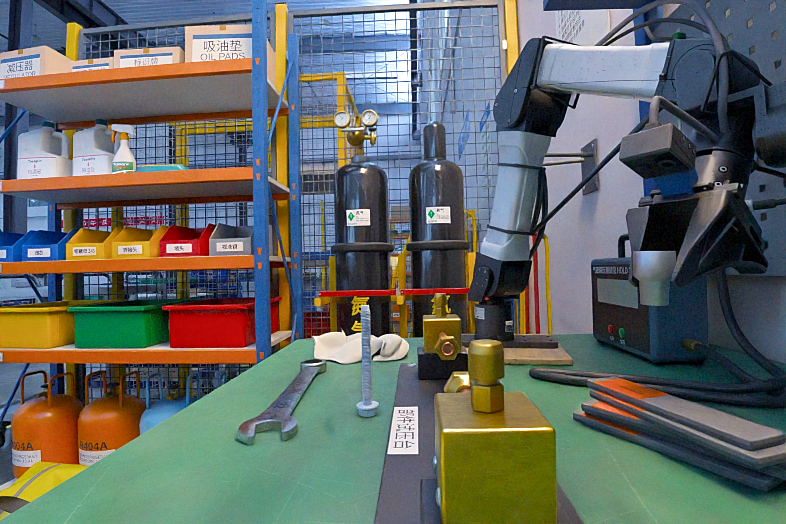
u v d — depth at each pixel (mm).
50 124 1638
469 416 166
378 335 1543
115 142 1637
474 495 152
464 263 1573
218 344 1405
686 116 355
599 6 757
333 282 1775
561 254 1404
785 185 528
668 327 544
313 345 776
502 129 621
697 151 380
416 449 296
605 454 299
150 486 268
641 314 571
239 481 275
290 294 1875
